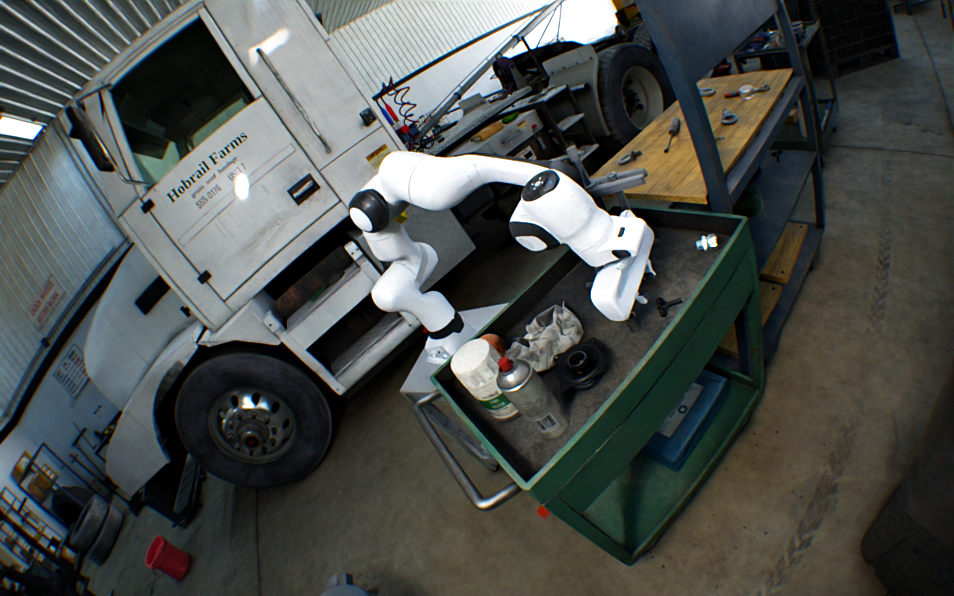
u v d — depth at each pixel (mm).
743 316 951
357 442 2190
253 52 1656
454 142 2968
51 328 3732
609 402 563
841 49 2155
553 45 3179
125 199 1466
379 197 776
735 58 1706
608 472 609
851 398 858
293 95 1771
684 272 766
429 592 1158
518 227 643
